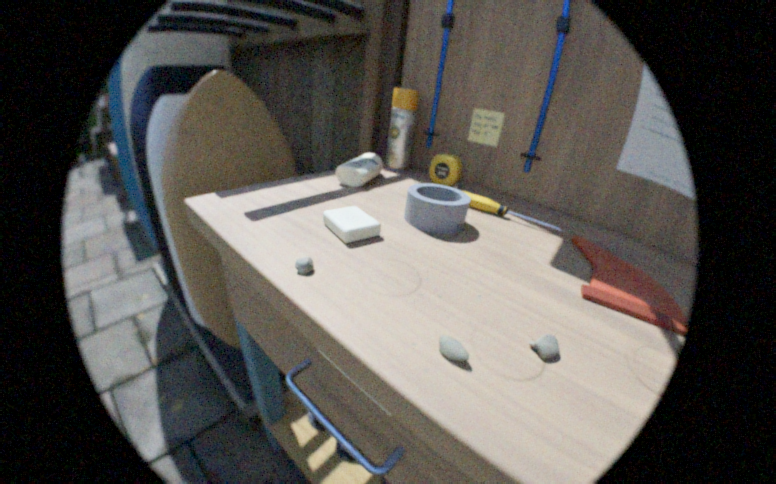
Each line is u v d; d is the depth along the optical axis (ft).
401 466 0.913
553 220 1.776
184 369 3.478
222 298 3.263
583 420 0.590
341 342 0.761
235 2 4.008
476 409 0.614
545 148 1.890
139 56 2.965
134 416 2.751
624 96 1.470
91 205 7.413
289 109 3.874
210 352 3.545
